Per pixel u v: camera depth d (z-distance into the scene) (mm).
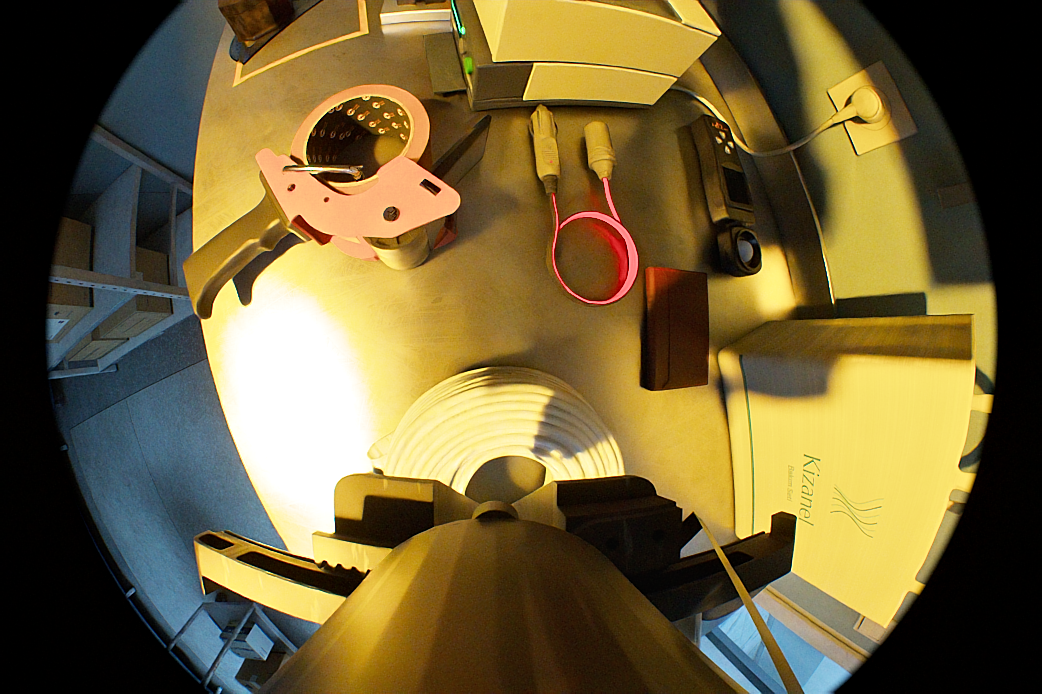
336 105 160
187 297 628
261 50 182
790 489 207
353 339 217
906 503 87
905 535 80
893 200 156
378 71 215
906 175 130
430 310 229
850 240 228
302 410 207
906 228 151
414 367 226
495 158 238
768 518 238
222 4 108
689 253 276
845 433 147
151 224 652
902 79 81
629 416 262
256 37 174
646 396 265
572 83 212
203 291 151
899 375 100
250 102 187
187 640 639
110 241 363
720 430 286
